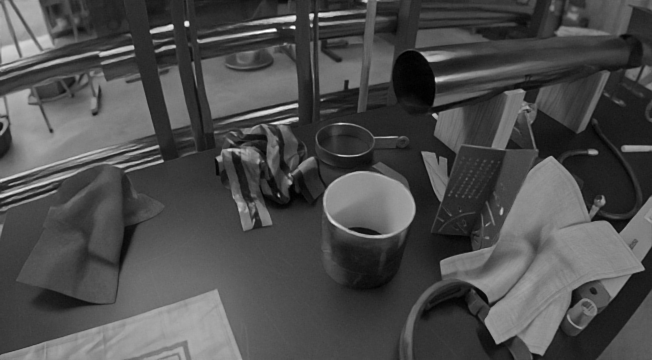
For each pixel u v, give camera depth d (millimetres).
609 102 909
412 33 1162
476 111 578
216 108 2388
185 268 442
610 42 676
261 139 565
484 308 385
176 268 442
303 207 537
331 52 3153
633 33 797
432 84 568
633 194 573
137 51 803
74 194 482
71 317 370
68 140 2080
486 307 383
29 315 363
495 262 445
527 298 382
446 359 354
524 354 339
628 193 575
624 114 854
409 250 476
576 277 385
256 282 432
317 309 405
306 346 368
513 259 418
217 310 397
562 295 385
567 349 350
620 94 973
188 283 425
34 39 2070
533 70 538
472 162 415
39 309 372
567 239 479
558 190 518
